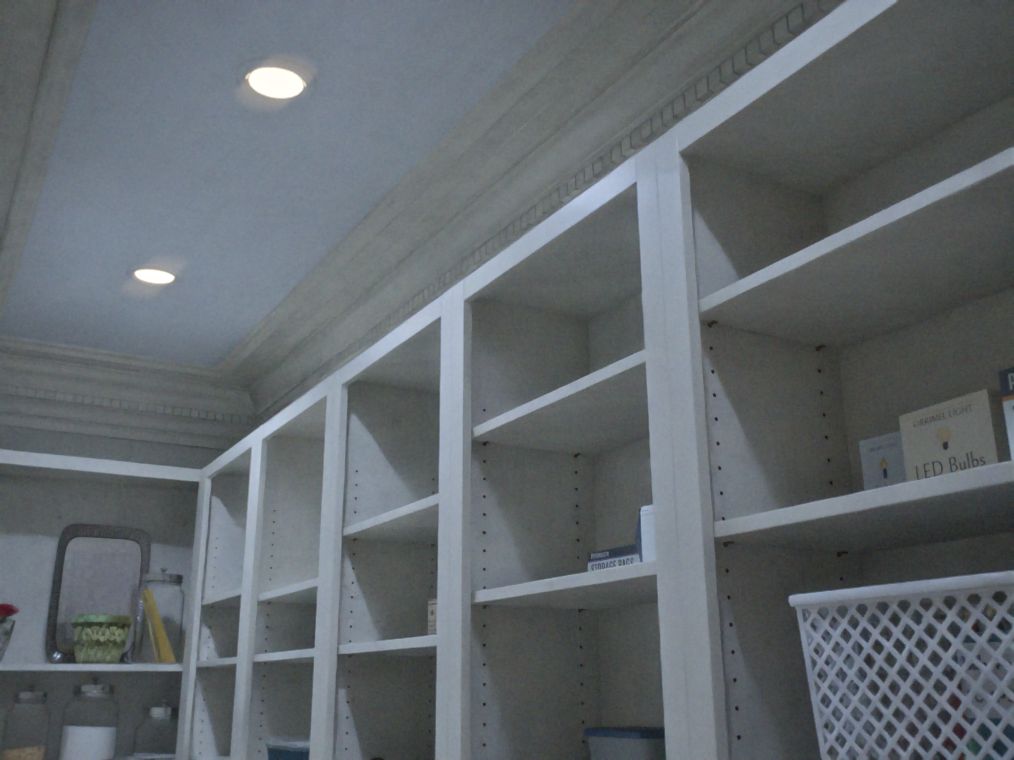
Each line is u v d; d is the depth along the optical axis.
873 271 1.163
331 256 2.664
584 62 1.846
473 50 1.826
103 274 2.794
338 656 2.203
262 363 3.516
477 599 1.683
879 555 1.326
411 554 2.355
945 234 1.069
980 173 0.959
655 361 1.318
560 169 2.092
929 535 1.191
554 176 2.113
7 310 3.053
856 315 1.299
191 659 3.181
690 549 1.204
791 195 1.482
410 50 1.826
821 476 1.357
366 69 1.881
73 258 2.691
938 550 1.250
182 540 3.636
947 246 1.098
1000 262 1.140
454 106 2.001
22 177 2.218
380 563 2.310
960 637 0.884
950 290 1.219
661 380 1.301
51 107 1.980
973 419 1.097
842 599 0.992
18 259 2.676
